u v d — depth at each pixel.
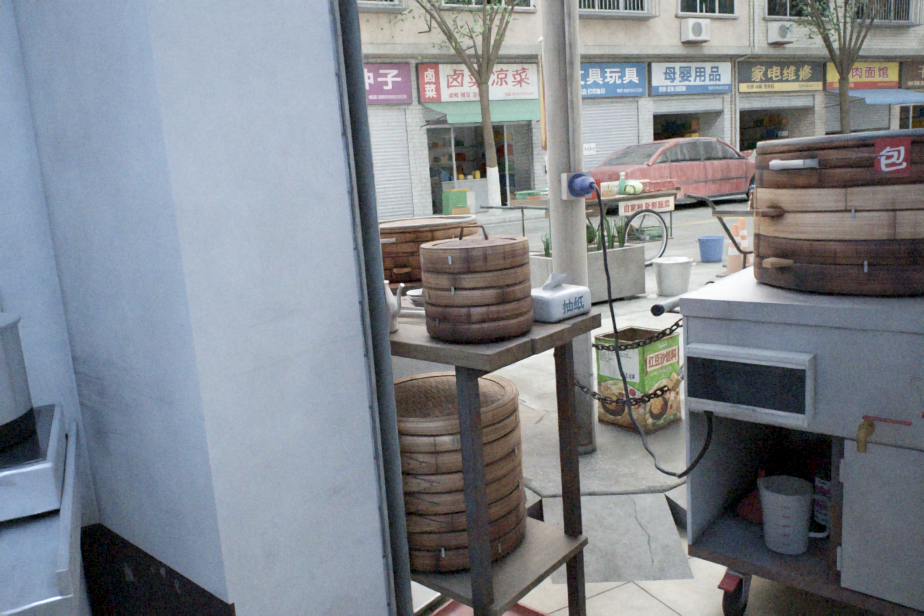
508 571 1.455
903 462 1.380
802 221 1.527
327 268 1.201
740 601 1.657
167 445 1.147
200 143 1.020
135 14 0.975
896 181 1.396
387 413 1.346
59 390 1.354
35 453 0.995
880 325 1.363
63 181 1.236
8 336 1.027
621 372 2.037
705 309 1.587
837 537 1.506
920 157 1.375
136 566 1.325
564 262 2.373
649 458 2.412
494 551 1.478
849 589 1.495
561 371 1.513
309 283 1.175
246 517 1.112
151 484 1.214
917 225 1.397
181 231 1.006
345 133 1.213
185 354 1.053
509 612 1.779
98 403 1.308
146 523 1.258
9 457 0.986
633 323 4.830
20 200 1.290
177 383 1.086
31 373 1.330
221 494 1.077
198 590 1.164
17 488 0.949
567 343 1.500
